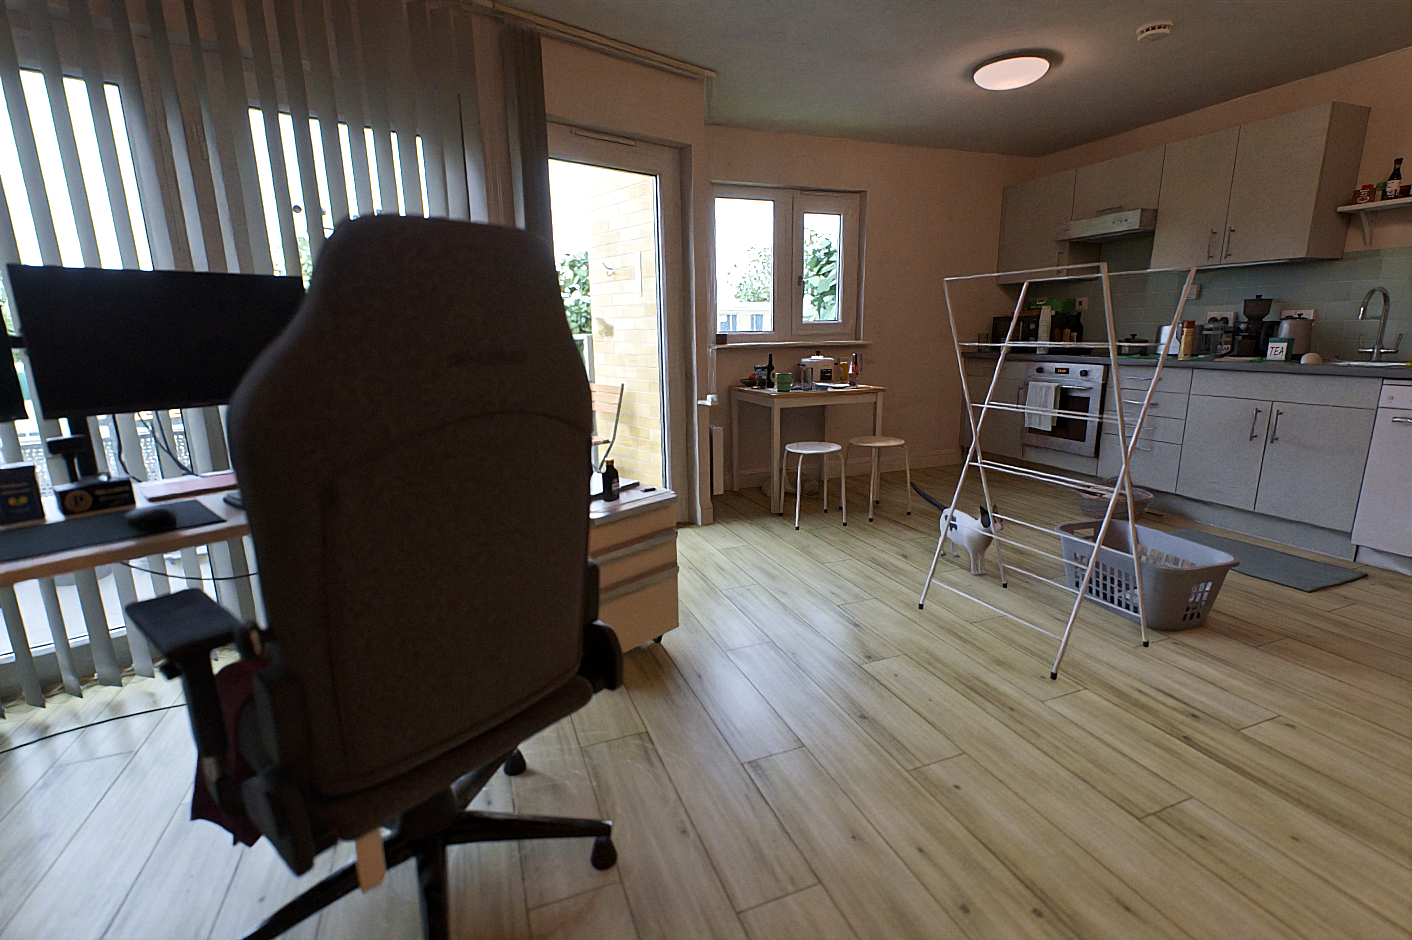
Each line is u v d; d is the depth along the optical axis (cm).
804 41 290.1
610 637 130.9
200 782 124.6
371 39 227.1
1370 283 328.1
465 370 88.3
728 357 442.7
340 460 80.4
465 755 107.8
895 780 163.9
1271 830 145.9
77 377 140.6
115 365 145.0
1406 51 309.1
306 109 215.8
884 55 306.6
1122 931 122.3
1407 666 213.2
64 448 140.4
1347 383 295.7
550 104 282.9
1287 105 353.8
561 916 127.4
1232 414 340.8
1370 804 153.2
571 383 105.5
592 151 307.8
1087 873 135.3
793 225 448.9
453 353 86.3
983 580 290.4
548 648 116.3
